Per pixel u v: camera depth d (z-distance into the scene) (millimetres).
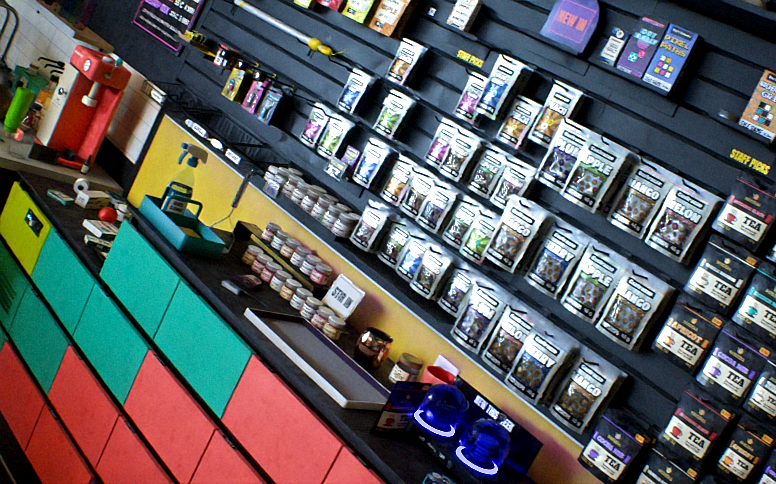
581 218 2465
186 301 2698
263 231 3238
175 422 2626
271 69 3463
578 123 2548
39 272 3312
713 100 2279
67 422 3003
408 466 2145
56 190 3515
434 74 2906
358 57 3145
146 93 3647
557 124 2504
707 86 2297
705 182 2253
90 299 3045
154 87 3959
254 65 3503
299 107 3289
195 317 2657
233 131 3509
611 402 2301
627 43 2432
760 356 2019
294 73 3345
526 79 2627
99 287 3028
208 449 2511
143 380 2764
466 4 2811
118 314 2918
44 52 4754
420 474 2133
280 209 3277
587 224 2449
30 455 3126
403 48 2937
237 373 2492
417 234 2745
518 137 2575
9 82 4186
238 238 3253
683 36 2307
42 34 4819
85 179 3704
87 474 2872
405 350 2789
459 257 2699
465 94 2736
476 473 2188
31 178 3570
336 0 3155
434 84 2897
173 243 2836
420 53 2920
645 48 2375
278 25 3392
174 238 2838
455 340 2652
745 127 2135
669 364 2221
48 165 3761
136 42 4156
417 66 2916
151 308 2806
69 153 3935
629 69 2395
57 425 3041
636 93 2423
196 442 2549
